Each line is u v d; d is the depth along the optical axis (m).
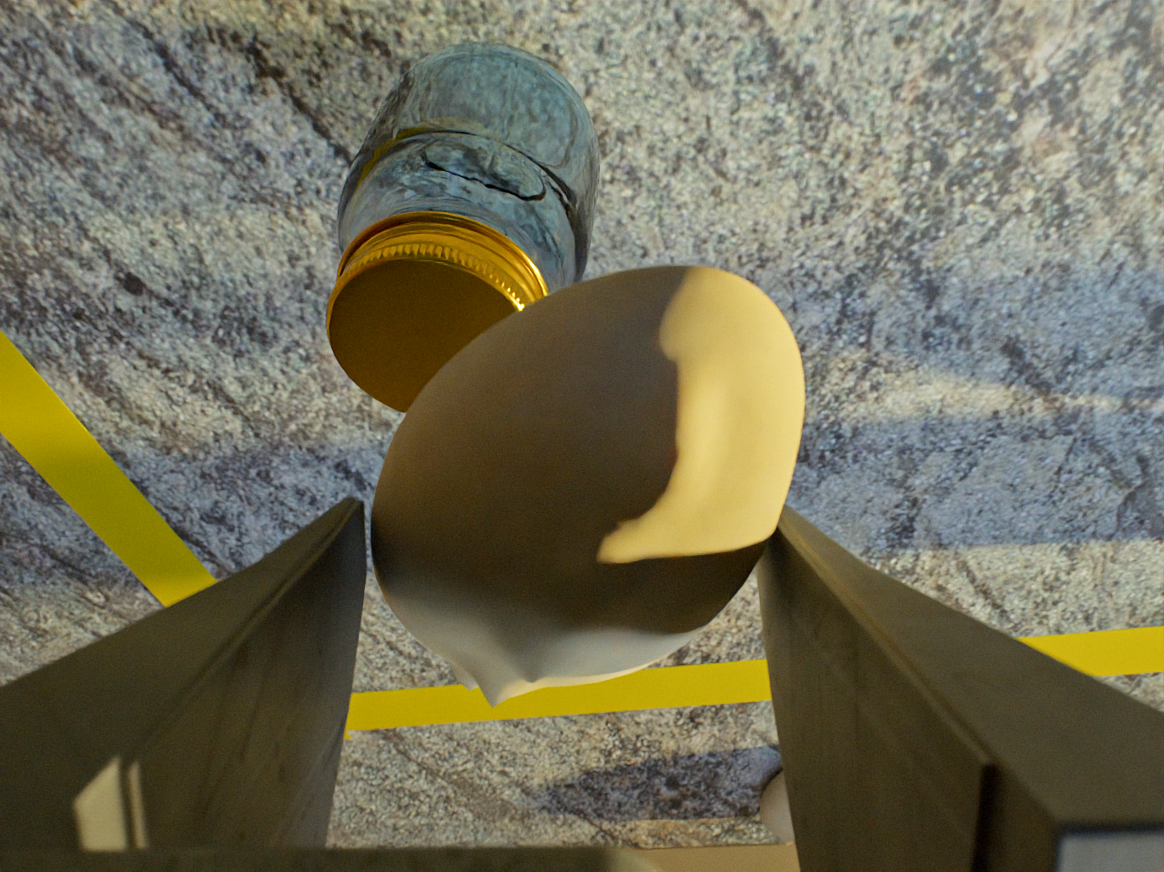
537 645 0.123
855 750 0.101
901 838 0.089
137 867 0.061
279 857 0.062
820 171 0.304
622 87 0.289
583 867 0.061
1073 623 0.457
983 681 0.086
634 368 0.102
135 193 0.329
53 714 0.079
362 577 0.139
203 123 0.309
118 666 0.087
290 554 0.115
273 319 0.364
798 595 0.120
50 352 0.385
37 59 0.298
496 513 0.113
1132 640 0.462
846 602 0.104
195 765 0.083
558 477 0.108
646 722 0.553
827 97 0.287
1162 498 0.394
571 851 0.063
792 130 0.295
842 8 0.268
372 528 0.136
